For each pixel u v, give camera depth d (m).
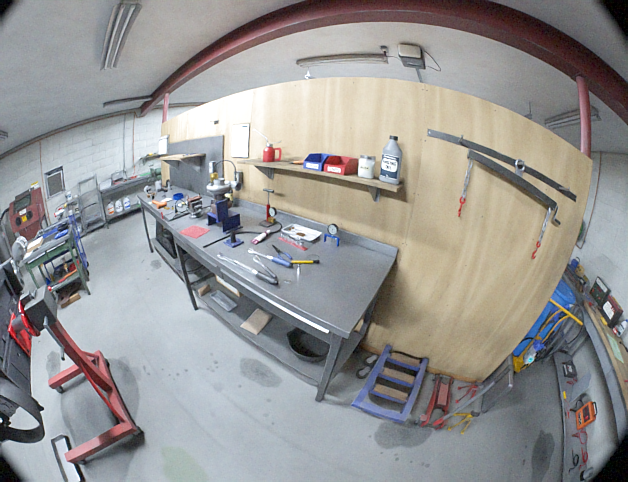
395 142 0.886
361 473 0.560
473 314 0.960
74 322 1.014
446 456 0.495
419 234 1.069
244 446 0.732
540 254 0.592
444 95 0.712
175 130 2.209
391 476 0.491
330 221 1.373
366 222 1.235
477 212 0.827
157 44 0.954
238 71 2.556
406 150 0.960
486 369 0.924
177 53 1.339
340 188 1.257
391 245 1.181
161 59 1.330
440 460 0.485
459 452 0.476
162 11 0.493
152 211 1.814
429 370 1.254
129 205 3.748
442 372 1.183
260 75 2.924
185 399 0.949
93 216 2.978
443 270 1.035
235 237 1.204
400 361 1.239
